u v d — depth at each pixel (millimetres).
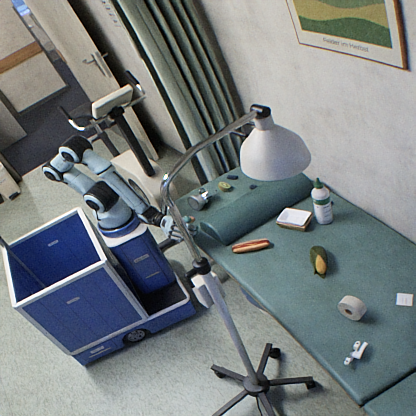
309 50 1196
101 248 2015
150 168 2421
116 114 2089
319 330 1407
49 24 2935
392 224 1535
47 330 2218
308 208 1712
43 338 2848
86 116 2572
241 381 1994
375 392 1222
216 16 1462
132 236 2055
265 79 1569
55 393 2557
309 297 1490
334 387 1890
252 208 1732
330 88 1270
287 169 1052
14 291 2117
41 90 5412
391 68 957
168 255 2791
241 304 2353
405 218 1429
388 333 1291
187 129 1927
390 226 1557
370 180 1471
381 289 1380
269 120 992
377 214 1586
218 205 1944
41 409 2535
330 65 1172
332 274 1498
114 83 2850
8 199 4145
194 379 2228
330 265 1521
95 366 2542
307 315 1456
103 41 2766
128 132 2204
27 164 4473
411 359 1213
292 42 1233
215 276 1358
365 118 1234
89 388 2474
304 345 1414
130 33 1569
